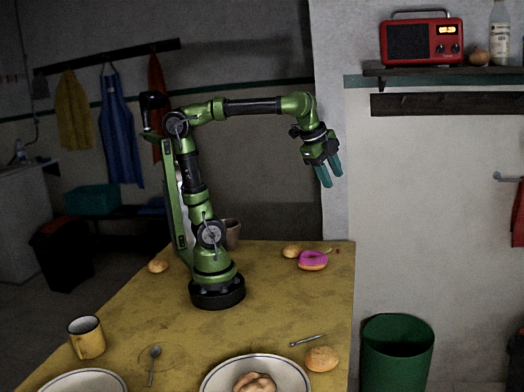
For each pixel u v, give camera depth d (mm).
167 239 3006
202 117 925
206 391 754
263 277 1239
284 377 786
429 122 1261
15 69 3256
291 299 1098
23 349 2078
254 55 2685
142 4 2756
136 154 3124
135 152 3118
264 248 1451
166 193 1364
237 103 905
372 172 1375
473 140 1237
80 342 873
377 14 1188
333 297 1082
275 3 2521
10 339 2178
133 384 806
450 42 1044
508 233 1304
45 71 3151
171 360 881
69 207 3031
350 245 1398
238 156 2976
